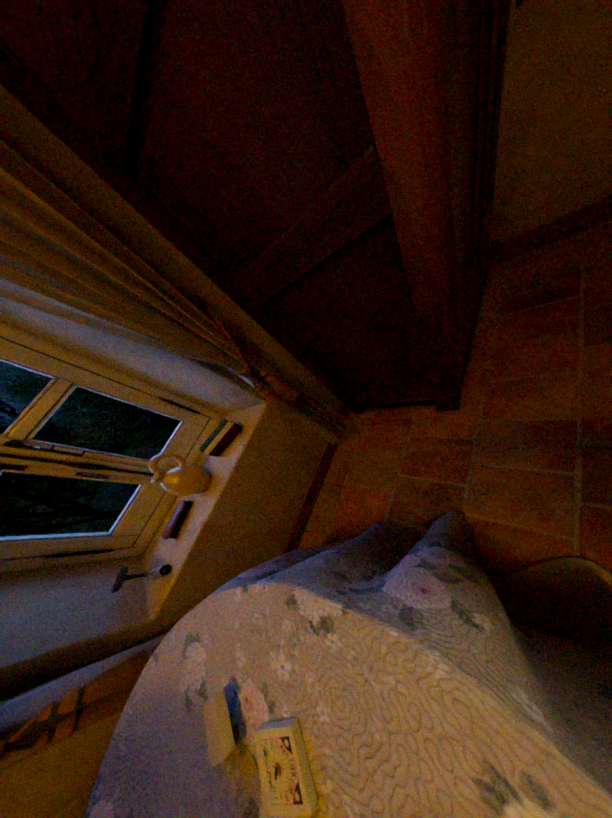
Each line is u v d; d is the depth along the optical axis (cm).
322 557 37.2
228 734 20.1
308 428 99.3
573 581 46.7
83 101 28.8
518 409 76.2
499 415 78.9
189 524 70.4
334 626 20.7
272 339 76.2
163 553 71.6
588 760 12.6
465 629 19.1
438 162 27.4
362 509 93.6
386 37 20.1
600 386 66.1
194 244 45.0
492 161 67.4
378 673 17.2
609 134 70.9
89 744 50.8
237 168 32.2
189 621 32.7
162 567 62.4
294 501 98.7
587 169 78.5
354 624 19.8
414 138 25.4
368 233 36.3
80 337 53.0
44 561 61.1
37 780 44.7
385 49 20.7
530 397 75.8
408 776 14.0
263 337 73.1
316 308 54.9
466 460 78.5
